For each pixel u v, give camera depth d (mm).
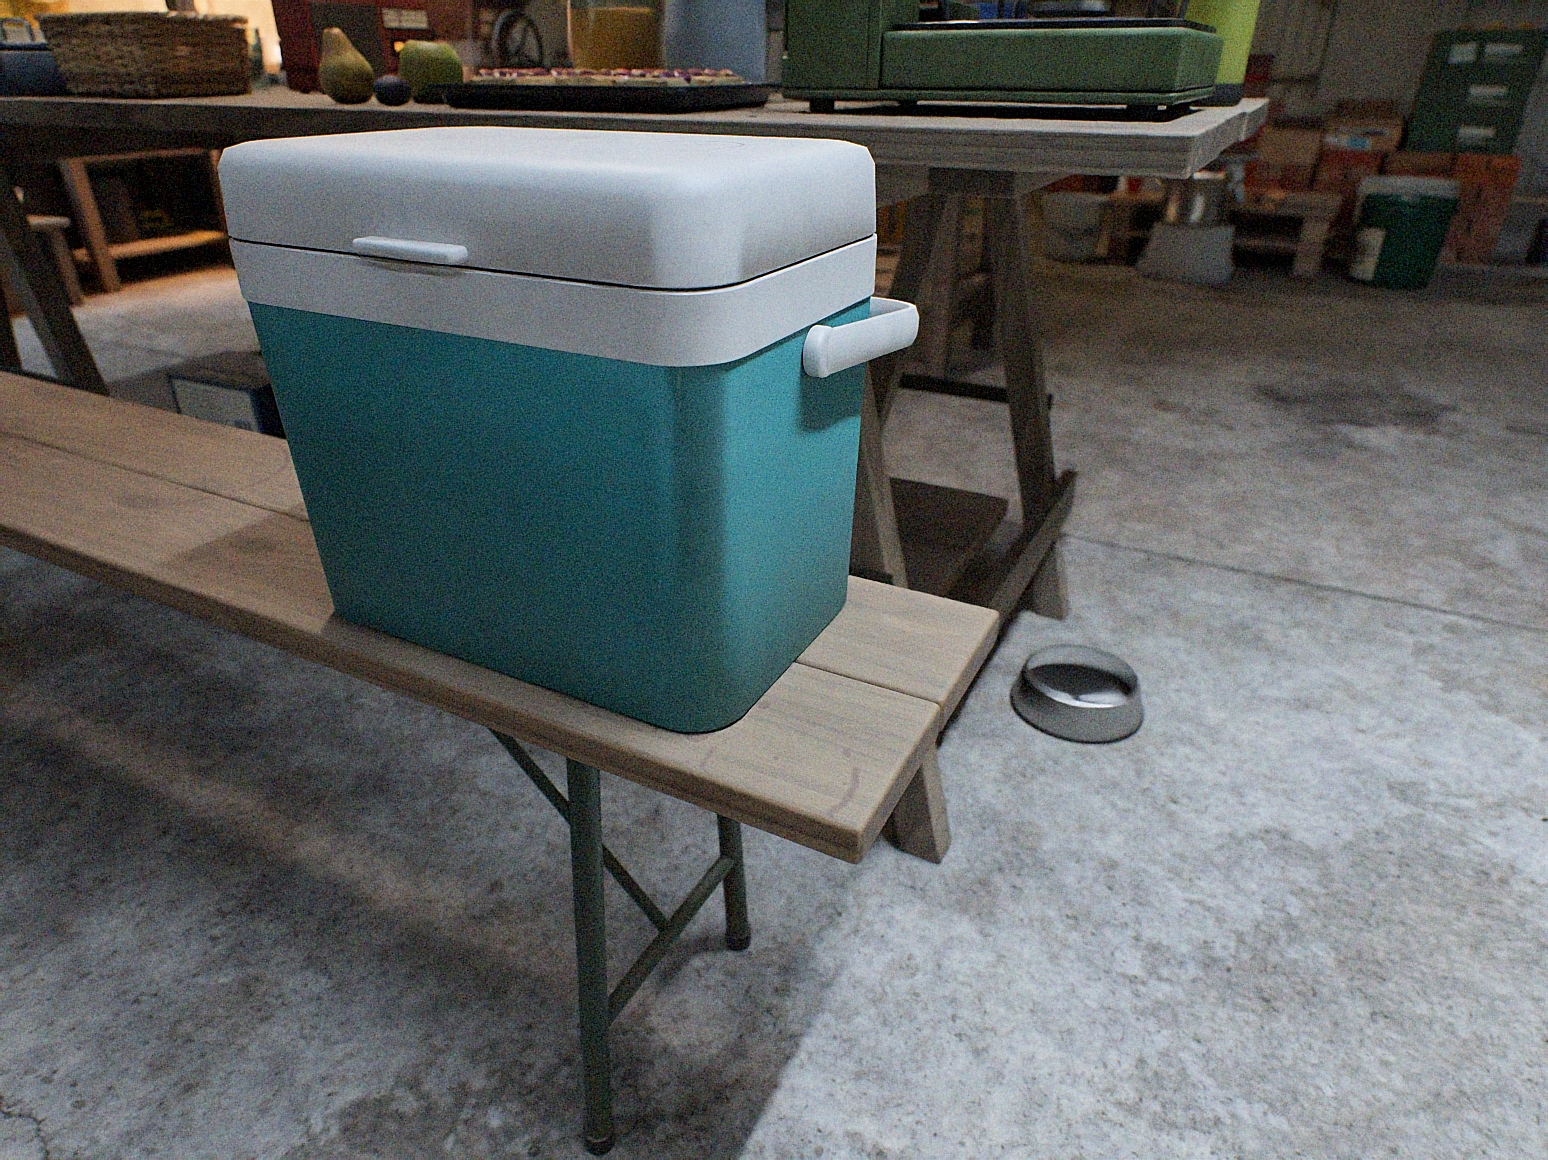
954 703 629
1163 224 3998
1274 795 1195
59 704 1362
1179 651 1487
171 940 996
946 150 707
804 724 579
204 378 1498
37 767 1240
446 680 621
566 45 6427
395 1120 827
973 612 697
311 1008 925
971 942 995
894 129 718
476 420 533
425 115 914
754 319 471
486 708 609
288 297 560
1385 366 2886
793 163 484
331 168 508
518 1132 818
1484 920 1021
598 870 686
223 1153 802
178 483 916
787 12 841
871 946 990
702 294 442
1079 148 665
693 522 500
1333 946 991
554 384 494
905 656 646
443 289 501
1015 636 1526
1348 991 943
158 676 1424
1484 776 1227
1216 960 975
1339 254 4549
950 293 2588
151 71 1176
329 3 1343
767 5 8082
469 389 525
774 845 1118
